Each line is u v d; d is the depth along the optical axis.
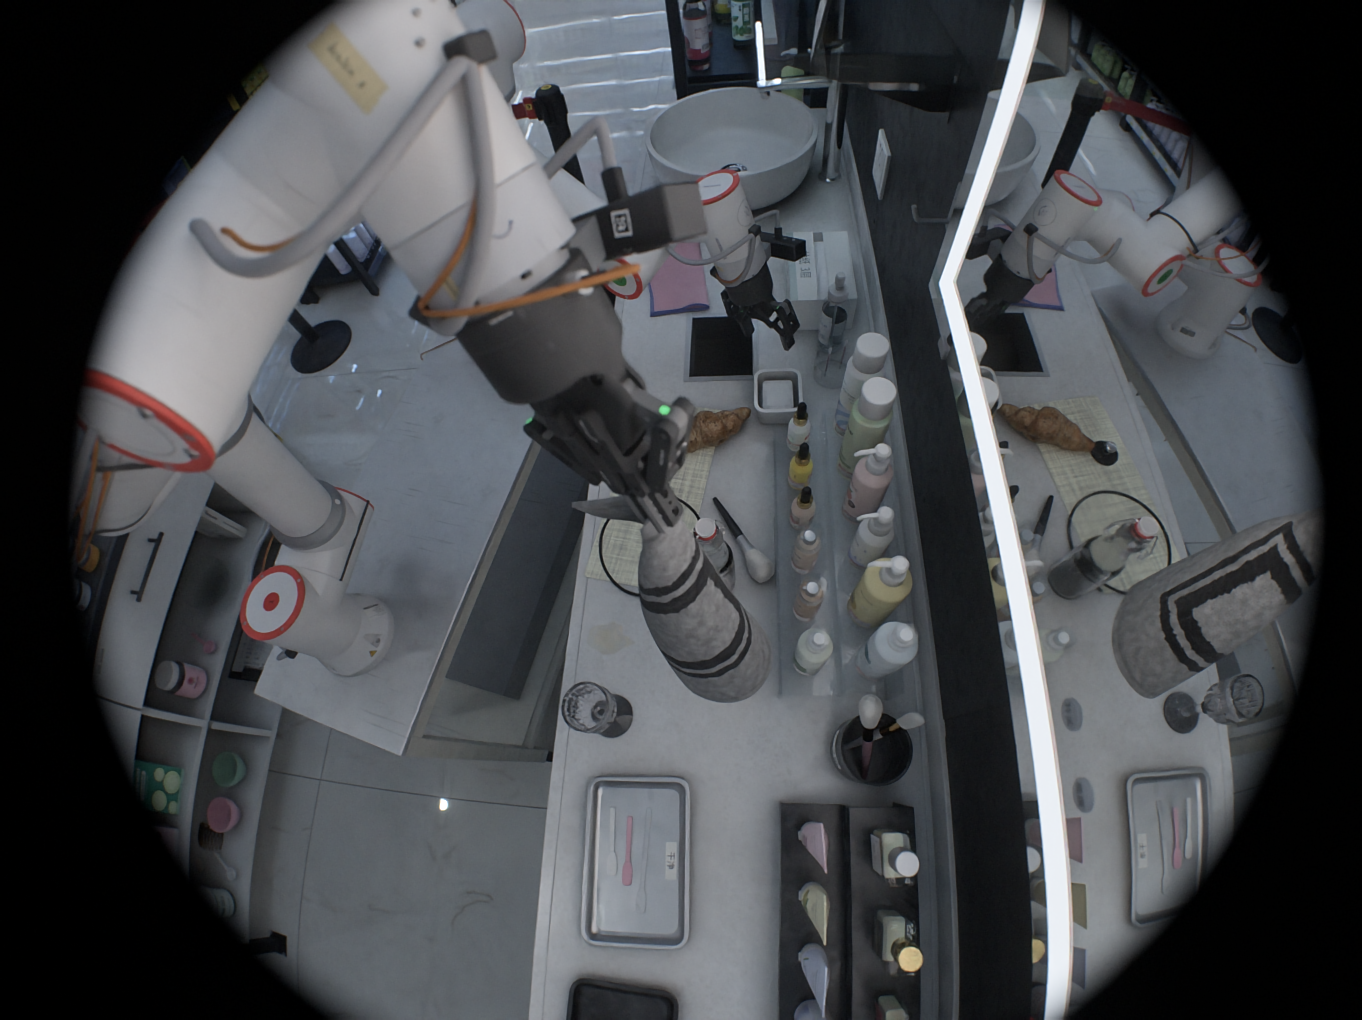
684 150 1.253
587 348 0.253
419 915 1.366
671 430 0.266
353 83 0.167
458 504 1.033
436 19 0.173
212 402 0.193
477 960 1.309
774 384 0.921
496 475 1.053
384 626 0.913
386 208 0.200
